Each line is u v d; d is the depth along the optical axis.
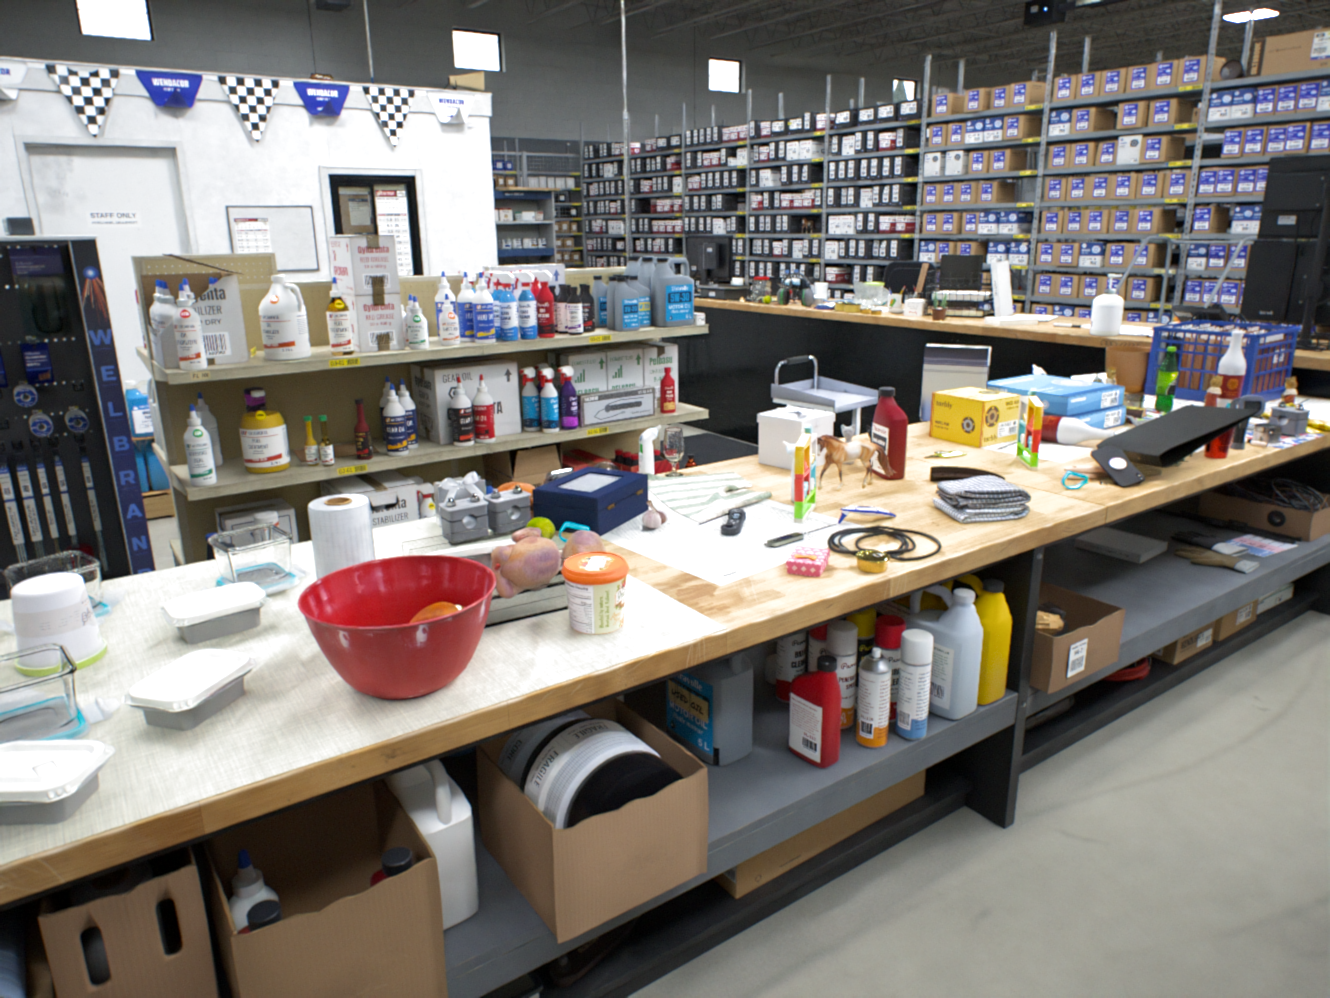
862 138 8.250
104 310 2.895
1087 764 2.558
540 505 2.081
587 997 1.716
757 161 9.482
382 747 1.234
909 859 2.187
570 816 1.494
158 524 4.771
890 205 8.125
